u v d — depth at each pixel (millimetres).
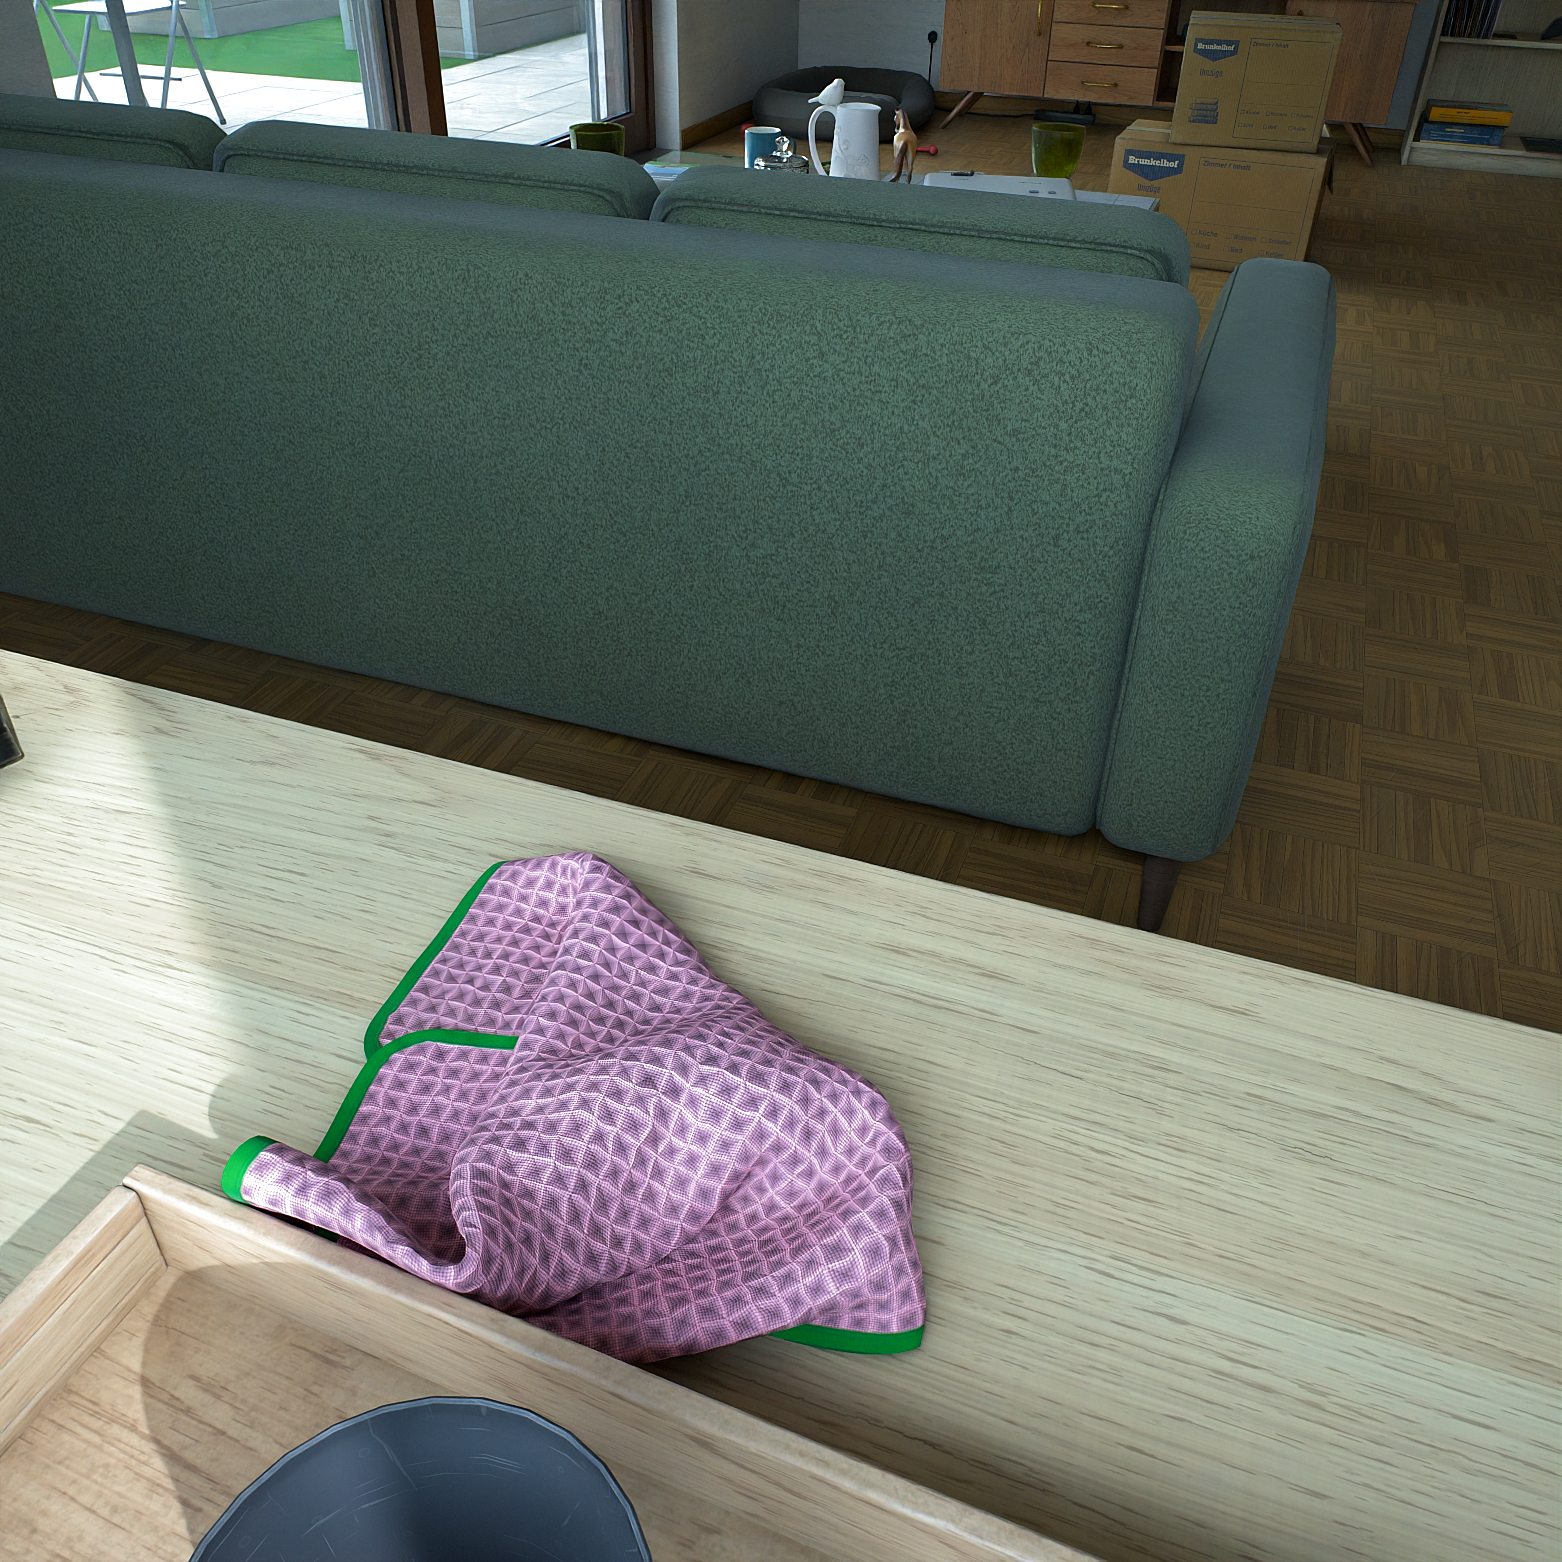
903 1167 385
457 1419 263
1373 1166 421
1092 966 492
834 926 507
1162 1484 339
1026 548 1364
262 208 1486
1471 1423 353
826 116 5419
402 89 3952
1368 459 2863
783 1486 309
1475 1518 333
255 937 497
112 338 1633
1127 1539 328
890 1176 380
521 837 548
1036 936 505
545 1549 274
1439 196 4923
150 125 1637
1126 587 1361
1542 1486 340
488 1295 342
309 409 1588
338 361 1537
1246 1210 407
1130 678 1409
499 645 1680
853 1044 459
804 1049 422
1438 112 5257
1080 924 511
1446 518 2626
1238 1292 384
